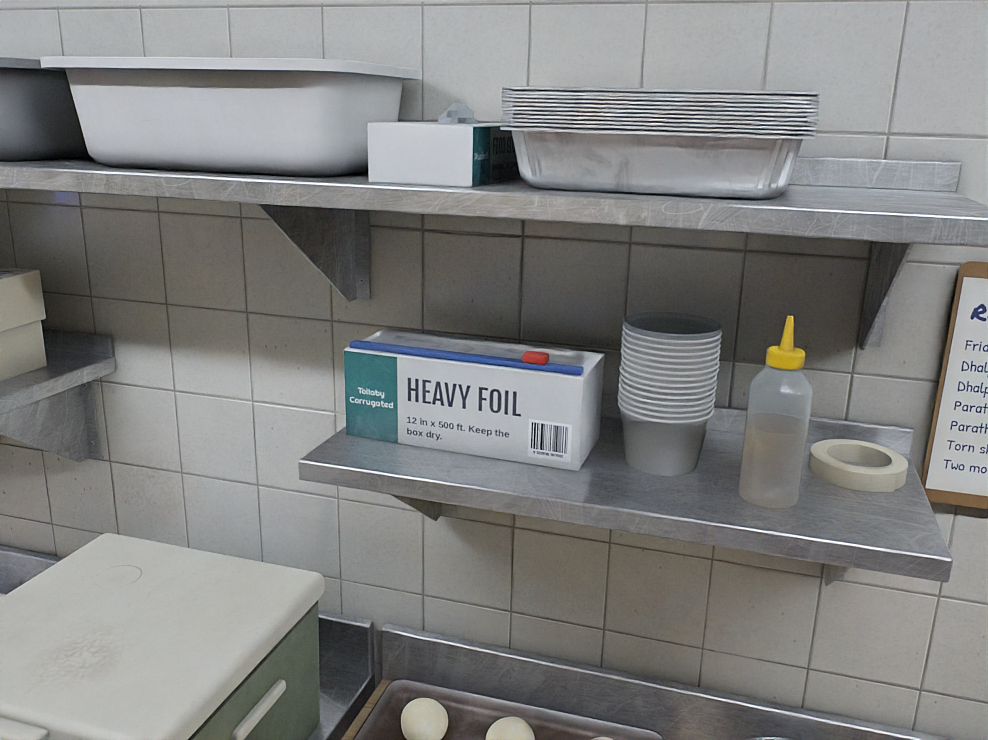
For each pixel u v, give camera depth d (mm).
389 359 1090
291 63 926
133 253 1411
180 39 1282
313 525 1453
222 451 1467
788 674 1272
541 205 885
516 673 1384
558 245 1198
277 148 991
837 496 996
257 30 1242
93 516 1596
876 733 1230
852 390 1135
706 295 1157
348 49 1210
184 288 1400
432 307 1280
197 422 1466
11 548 1668
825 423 1145
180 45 1285
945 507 1140
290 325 1360
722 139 842
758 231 829
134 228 1397
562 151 894
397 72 1057
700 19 1067
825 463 1033
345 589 1470
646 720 1337
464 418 1078
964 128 1016
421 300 1282
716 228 840
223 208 1338
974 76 999
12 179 1072
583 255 1191
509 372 1041
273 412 1415
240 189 982
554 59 1132
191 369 1440
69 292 1471
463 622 1417
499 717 1382
